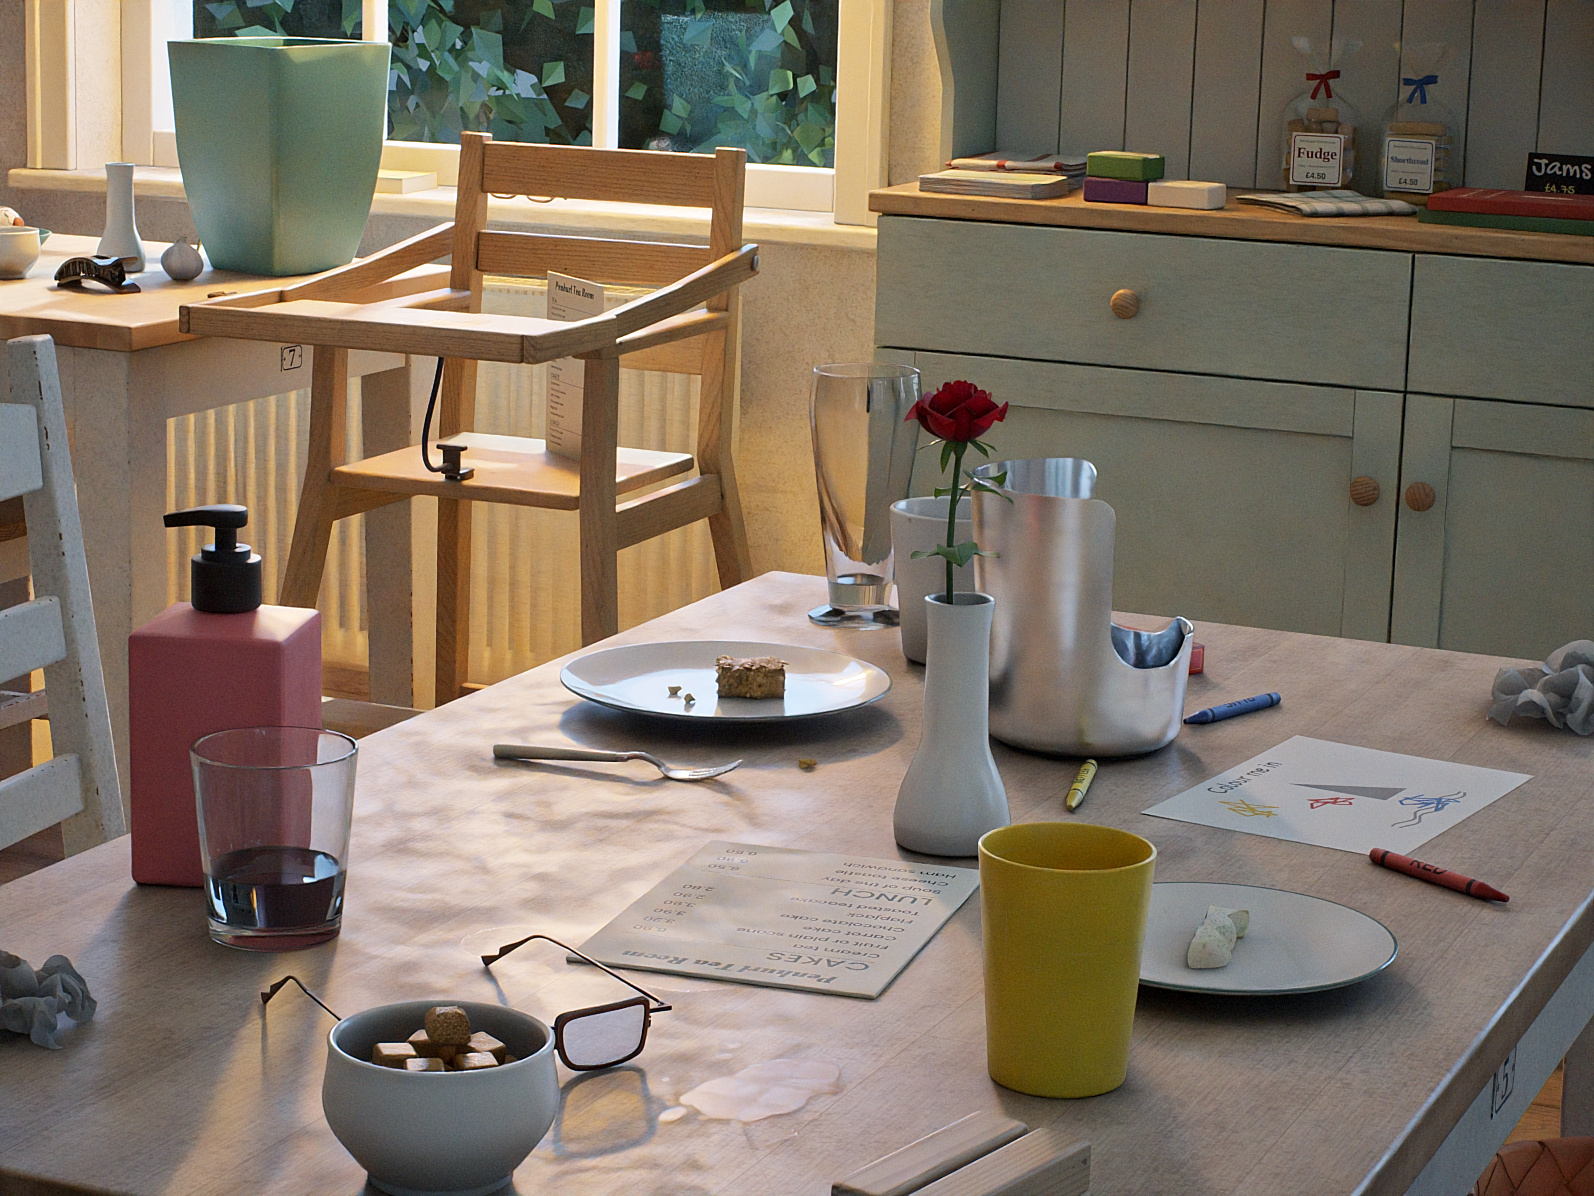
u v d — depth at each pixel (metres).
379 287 4.098
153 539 3.758
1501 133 4.056
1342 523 3.870
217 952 1.553
